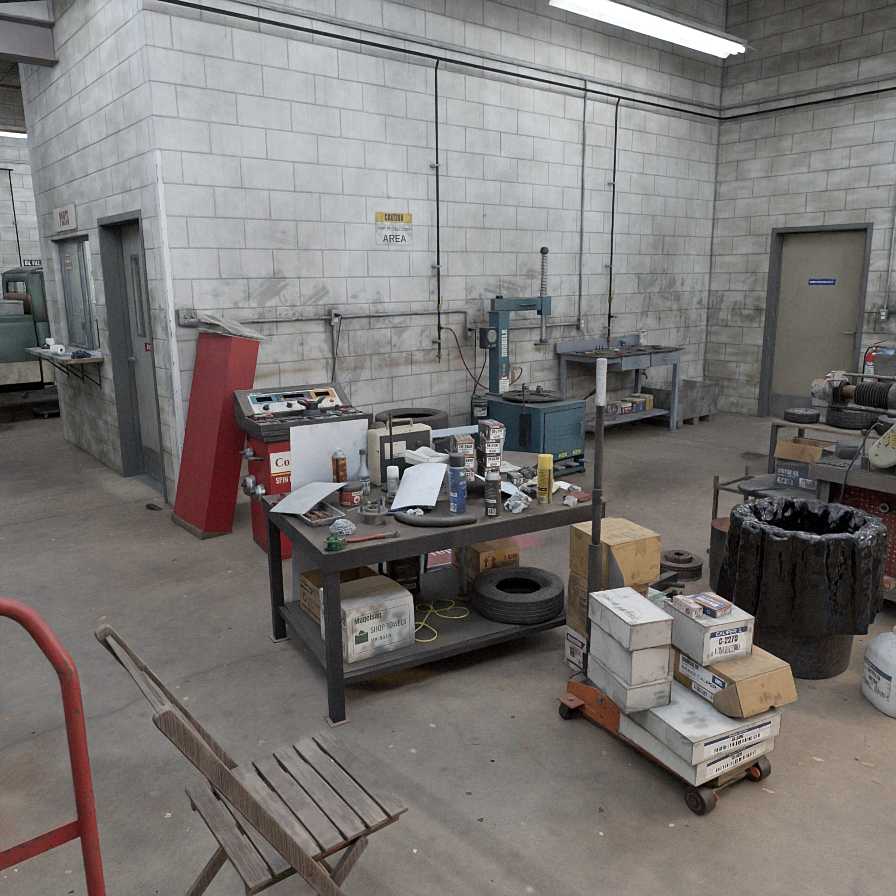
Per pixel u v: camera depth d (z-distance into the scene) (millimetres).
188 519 5043
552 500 3282
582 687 2811
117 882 2108
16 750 2704
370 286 6013
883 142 7344
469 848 2218
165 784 2513
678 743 2297
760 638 3185
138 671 1546
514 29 6520
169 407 5317
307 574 3441
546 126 6933
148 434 6252
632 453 7049
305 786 1810
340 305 5869
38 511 5486
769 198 8282
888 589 3668
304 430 3384
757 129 8274
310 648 3076
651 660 2384
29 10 5994
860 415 5702
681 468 6490
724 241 8755
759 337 8594
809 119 7840
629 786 2478
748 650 2471
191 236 5065
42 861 2187
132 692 3074
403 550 2831
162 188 4895
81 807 1142
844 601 2969
